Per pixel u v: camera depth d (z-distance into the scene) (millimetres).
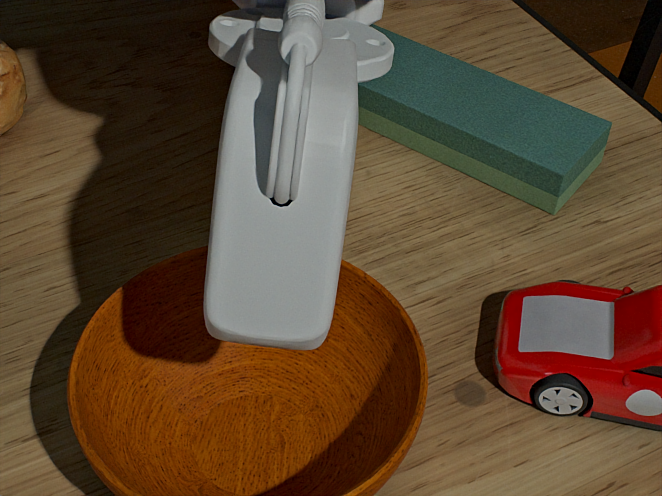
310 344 276
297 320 268
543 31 581
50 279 429
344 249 446
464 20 588
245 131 252
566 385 368
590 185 481
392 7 597
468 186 479
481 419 380
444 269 438
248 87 256
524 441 373
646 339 366
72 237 448
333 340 374
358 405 361
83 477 358
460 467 364
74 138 499
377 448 339
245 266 262
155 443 351
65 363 396
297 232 258
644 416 370
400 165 489
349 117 255
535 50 566
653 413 368
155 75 540
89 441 308
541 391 373
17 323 410
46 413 378
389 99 488
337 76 269
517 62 557
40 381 389
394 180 481
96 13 585
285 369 379
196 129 507
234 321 269
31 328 408
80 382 328
